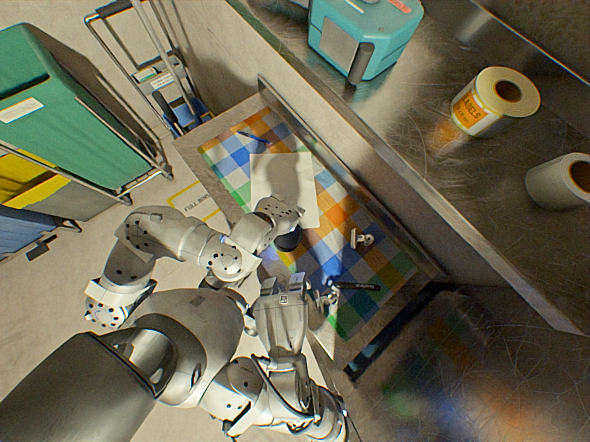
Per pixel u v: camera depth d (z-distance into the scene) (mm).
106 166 1170
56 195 1172
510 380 270
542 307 170
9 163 1135
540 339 286
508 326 332
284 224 324
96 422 147
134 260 294
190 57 1201
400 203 510
